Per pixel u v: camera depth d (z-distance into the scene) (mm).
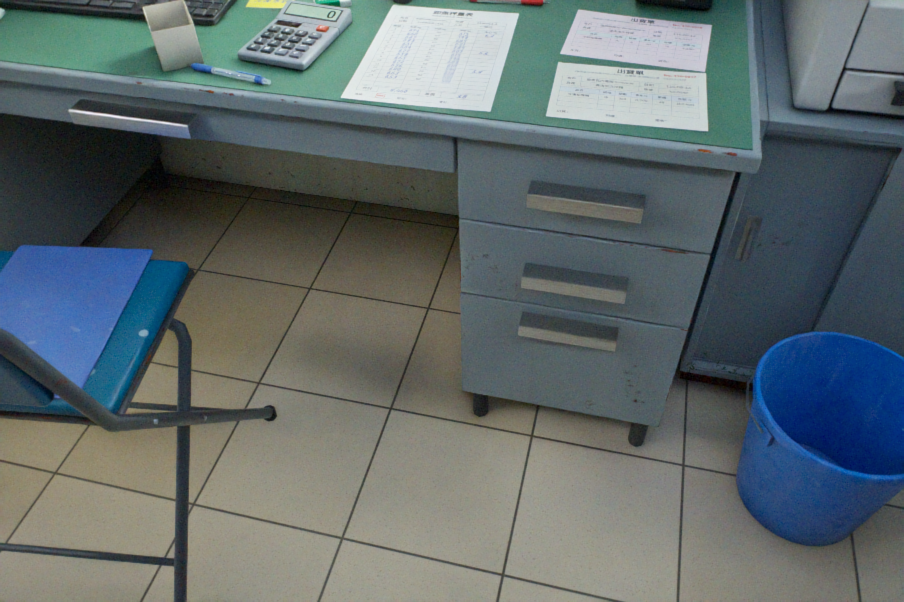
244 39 1181
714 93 1045
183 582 1241
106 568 1357
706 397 1597
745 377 1538
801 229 1291
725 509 1415
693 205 1042
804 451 1164
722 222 1323
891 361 1304
